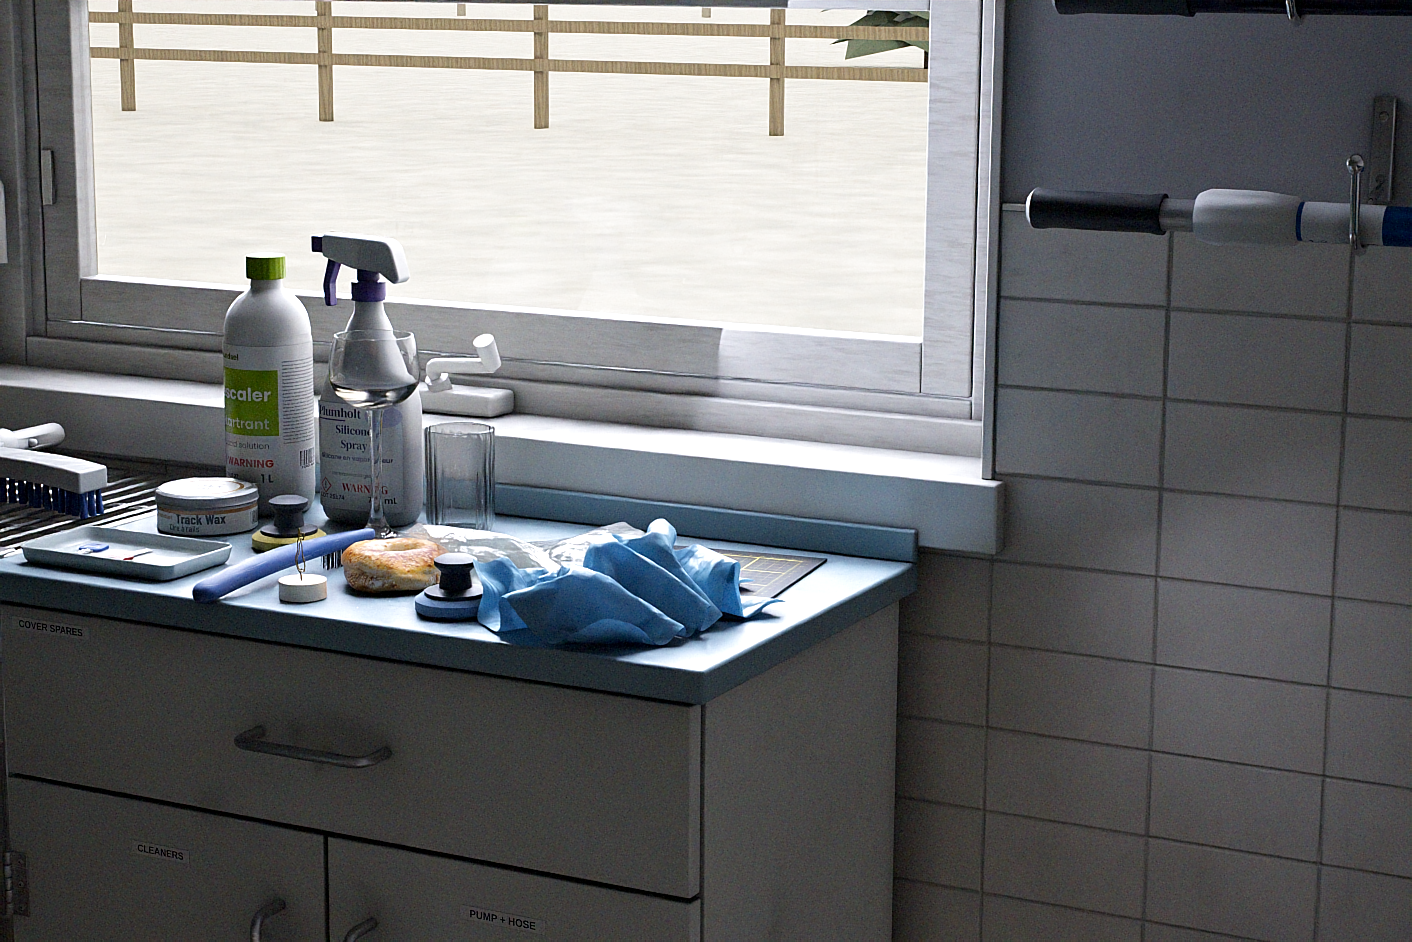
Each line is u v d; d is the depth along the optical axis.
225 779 2.249
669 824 2.052
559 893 2.111
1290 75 2.168
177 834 2.284
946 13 2.410
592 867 2.092
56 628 2.308
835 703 2.269
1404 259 2.147
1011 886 2.403
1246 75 2.185
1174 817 2.319
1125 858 2.347
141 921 2.320
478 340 2.599
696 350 2.587
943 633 2.392
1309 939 2.281
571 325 2.647
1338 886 2.261
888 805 2.401
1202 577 2.271
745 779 2.119
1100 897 2.365
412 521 2.510
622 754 2.061
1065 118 2.262
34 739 2.342
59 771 2.335
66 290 2.939
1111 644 2.319
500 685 2.103
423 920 2.178
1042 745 2.366
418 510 2.511
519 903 2.130
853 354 2.510
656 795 2.053
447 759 2.139
